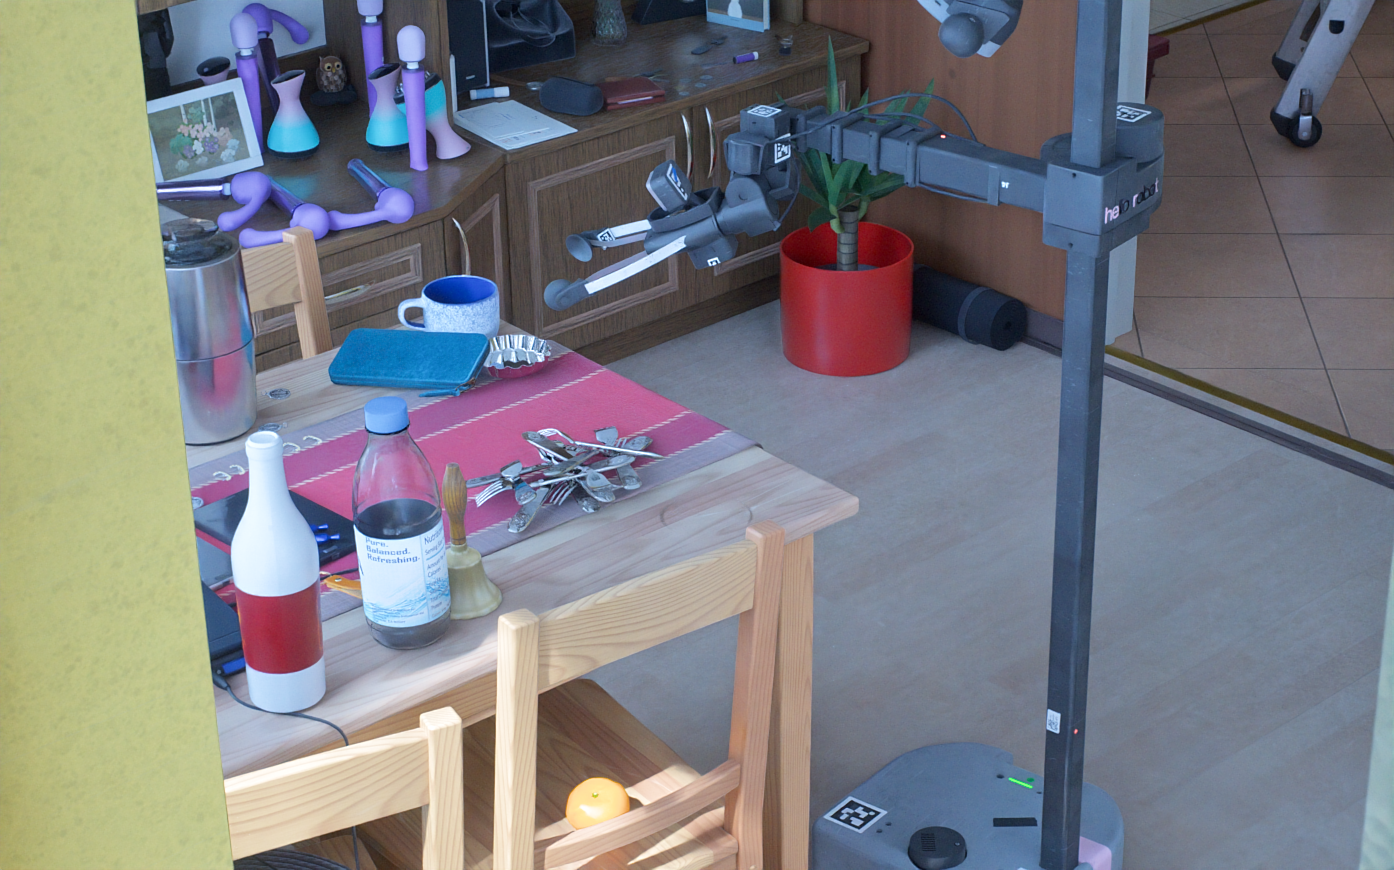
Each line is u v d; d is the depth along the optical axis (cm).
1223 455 475.2
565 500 303.4
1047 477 468.9
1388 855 32.0
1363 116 629.1
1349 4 599.1
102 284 126.6
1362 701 402.4
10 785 132.3
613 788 296.0
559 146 480.1
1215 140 616.6
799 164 330.2
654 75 507.5
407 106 461.1
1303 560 441.0
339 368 331.9
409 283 451.5
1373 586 433.0
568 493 301.9
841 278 497.5
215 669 269.0
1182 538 448.4
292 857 289.0
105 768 135.9
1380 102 637.5
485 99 498.4
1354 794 380.6
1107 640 419.5
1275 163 602.8
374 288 447.0
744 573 276.0
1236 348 515.2
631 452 305.9
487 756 310.8
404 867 293.1
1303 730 395.6
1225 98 642.0
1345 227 568.5
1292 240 562.7
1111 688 406.9
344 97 496.0
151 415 130.9
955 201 523.6
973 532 451.6
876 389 501.9
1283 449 476.9
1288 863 366.2
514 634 259.7
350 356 333.0
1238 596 430.9
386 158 471.6
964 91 512.5
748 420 491.2
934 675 411.2
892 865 342.3
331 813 242.6
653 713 403.0
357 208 450.6
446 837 250.9
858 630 423.6
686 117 500.4
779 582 279.4
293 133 467.9
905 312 507.0
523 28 512.7
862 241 520.0
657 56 518.8
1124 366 508.9
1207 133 620.8
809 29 532.0
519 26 513.5
